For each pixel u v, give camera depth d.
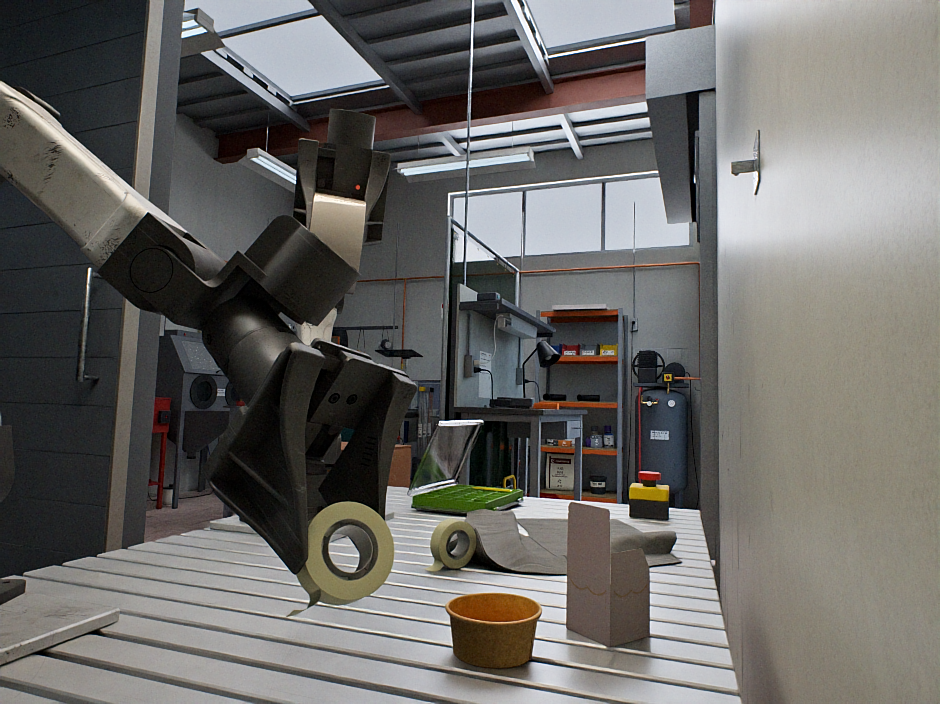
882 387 0.309
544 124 5.828
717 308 3.109
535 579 0.687
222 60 4.770
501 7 4.139
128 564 0.692
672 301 5.851
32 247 1.608
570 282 6.227
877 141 0.316
